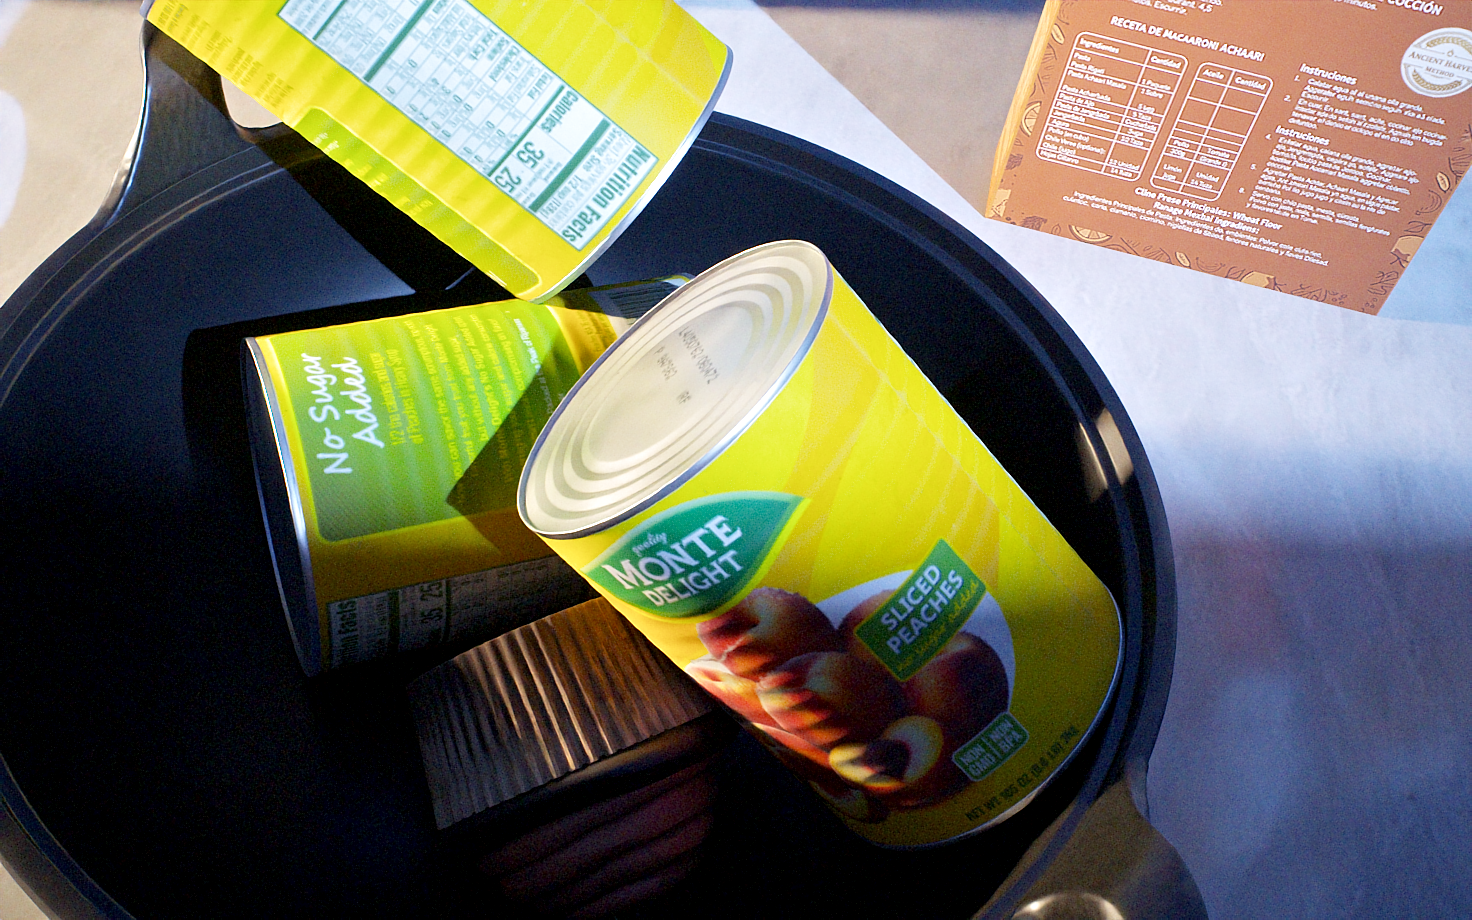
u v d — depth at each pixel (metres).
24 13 0.520
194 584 0.377
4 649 0.317
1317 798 0.403
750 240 0.426
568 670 0.314
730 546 0.282
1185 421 0.481
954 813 0.316
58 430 0.351
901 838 0.326
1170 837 0.389
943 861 0.346
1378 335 0.519
